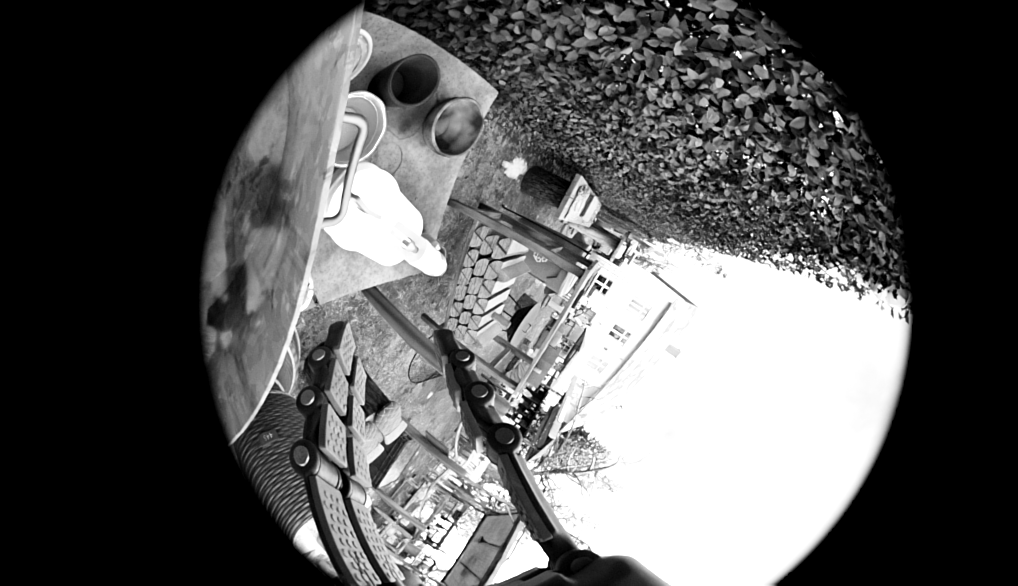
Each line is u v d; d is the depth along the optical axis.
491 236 1.057
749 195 0.444
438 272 0.324
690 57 0.168
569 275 1.824
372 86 0.105
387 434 0.686
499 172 1.263
